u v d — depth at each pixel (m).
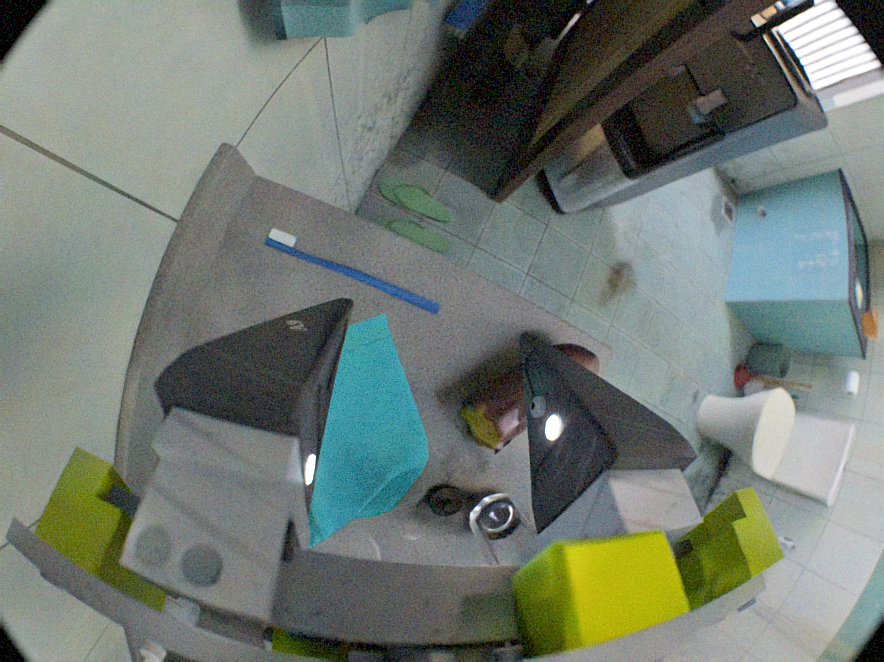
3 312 0.072
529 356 0.104
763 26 0.161
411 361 0.341
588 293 1.212
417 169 1.067
